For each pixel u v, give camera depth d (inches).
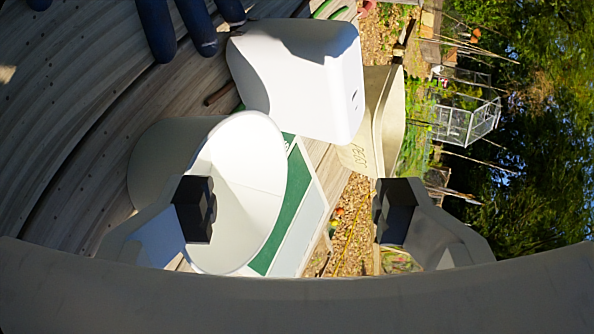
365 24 104.62
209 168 8.35
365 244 184.67
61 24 3.67
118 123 5.60
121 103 5.57
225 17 7.43
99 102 5.04
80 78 4.47
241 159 8.01
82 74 4.49
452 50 366.92
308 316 1.99
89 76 4.65
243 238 7.54
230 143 7.85
